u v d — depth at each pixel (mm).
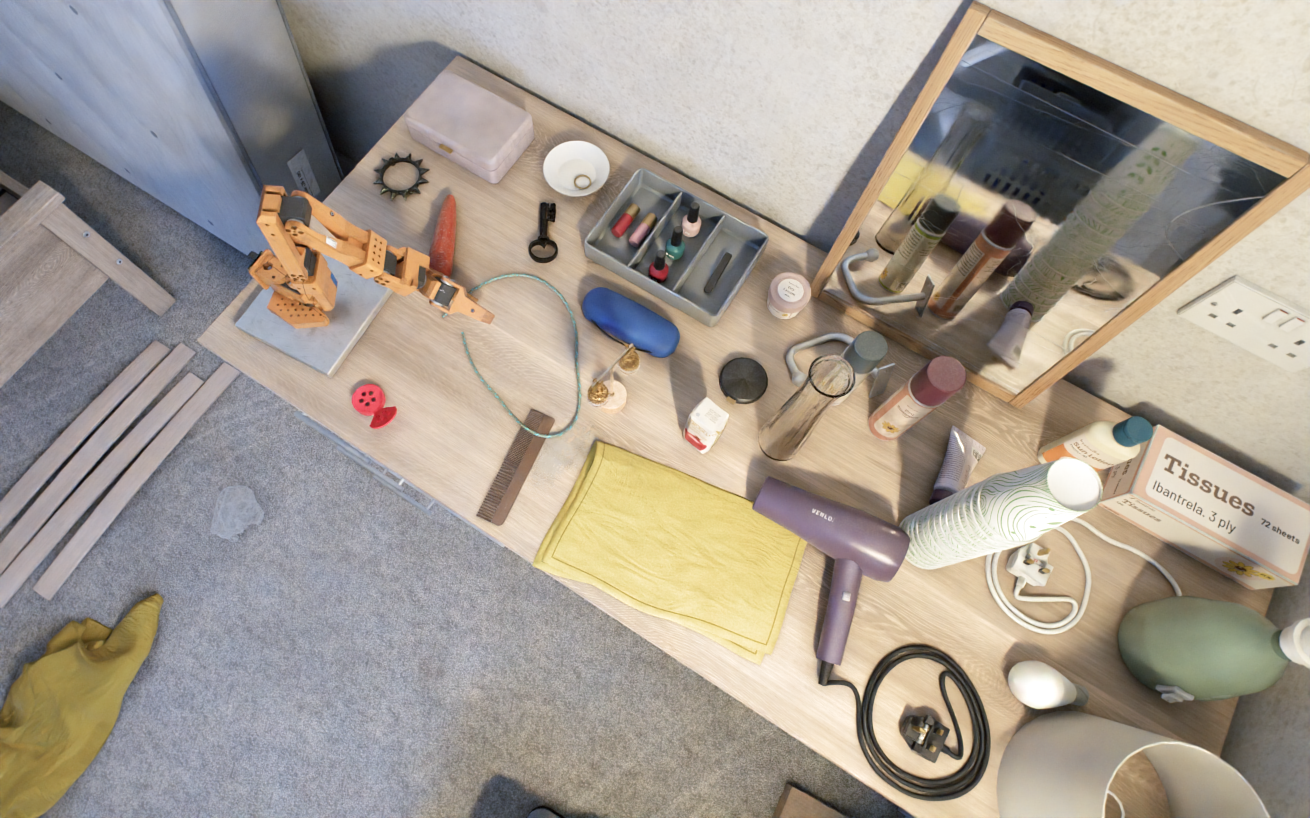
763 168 1089
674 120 1111
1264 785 858
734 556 982
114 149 1824
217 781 1553
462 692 1620
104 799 1537
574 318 1097
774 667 939
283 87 1415
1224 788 790
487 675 1633
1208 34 633
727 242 1141
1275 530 939
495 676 1633
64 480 1738
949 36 763
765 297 1114
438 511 1752
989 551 827
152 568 1695
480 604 1683
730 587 968
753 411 1053
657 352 1050
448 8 1193
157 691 1609
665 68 1031
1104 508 1016
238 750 1573
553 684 1629
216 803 1539
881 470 1028
